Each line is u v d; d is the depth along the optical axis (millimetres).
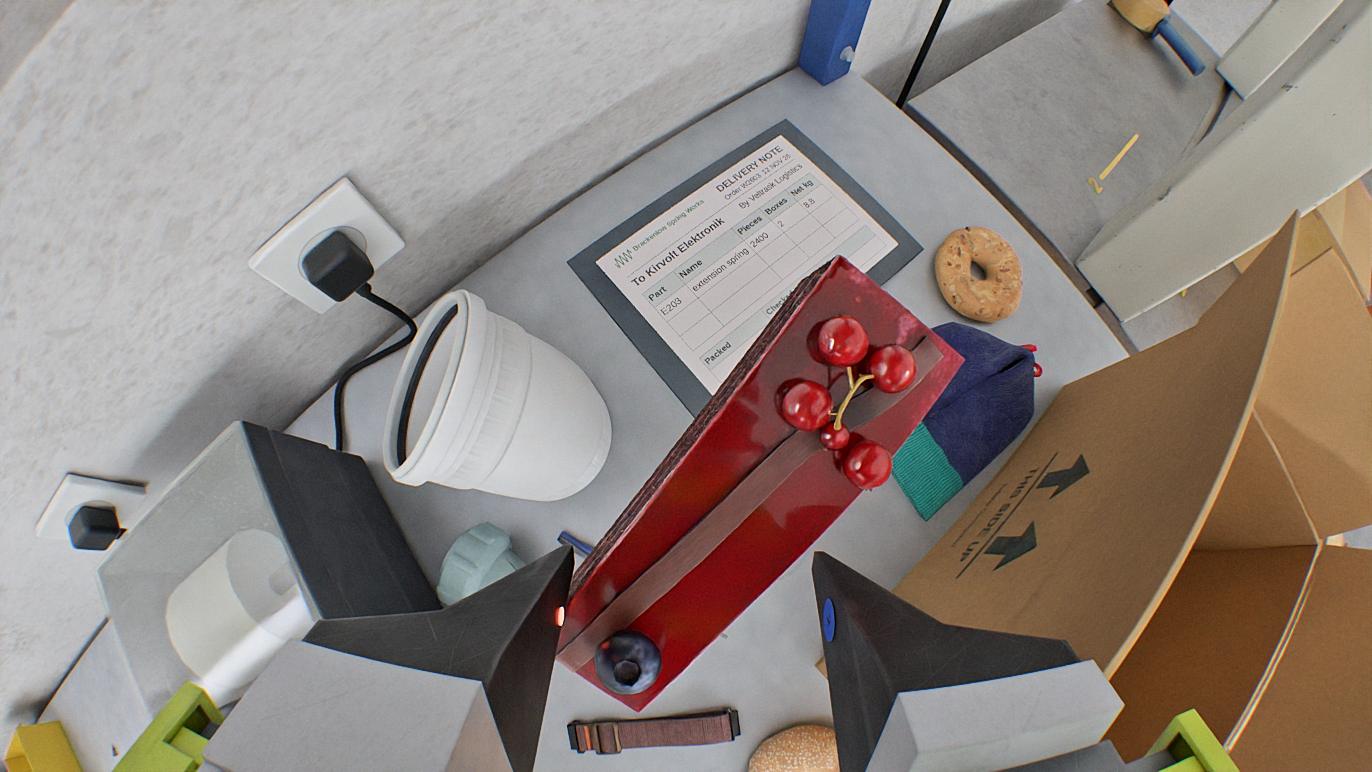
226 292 265
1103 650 112
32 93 91
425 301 432
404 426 318
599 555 138
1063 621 153
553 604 110
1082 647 125
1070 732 57
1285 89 184
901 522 374
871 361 108
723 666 349
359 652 73
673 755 331
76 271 164
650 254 427
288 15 173
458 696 65
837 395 116
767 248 427
